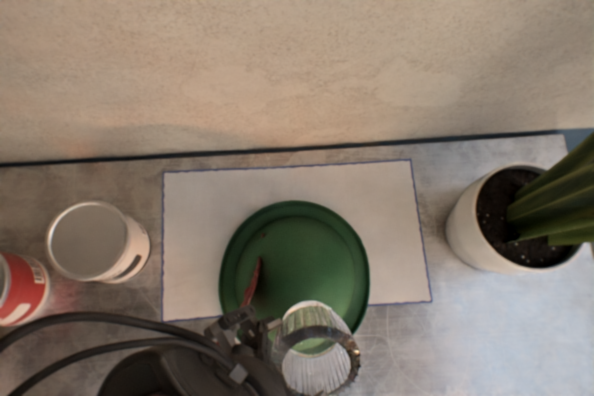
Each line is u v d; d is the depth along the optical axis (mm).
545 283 702
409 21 448
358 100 609
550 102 664
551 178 521
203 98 574
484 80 581
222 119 639
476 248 604
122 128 649
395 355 673
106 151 732
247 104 598
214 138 706
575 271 707
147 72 506
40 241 709
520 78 584
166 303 687
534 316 689
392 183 739
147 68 498
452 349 676
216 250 708
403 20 445
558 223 507
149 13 410
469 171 746
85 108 582
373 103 622
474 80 579
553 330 685
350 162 747
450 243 698
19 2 390
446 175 744
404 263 706
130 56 474
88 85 527
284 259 596
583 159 464
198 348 290
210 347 303
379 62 518
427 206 730
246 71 516
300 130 697
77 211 607
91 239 597
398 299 692
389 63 522
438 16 444
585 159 462
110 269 586
